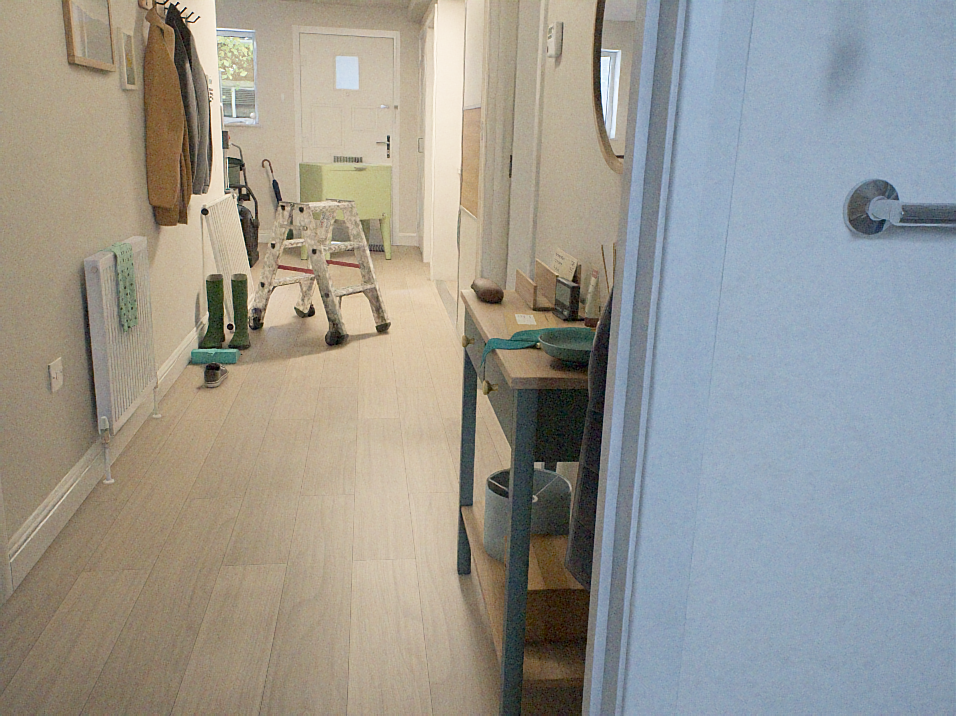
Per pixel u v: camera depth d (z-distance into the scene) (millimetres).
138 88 3439
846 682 853
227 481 2899
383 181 7676
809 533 802
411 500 2801
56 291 2524
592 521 1197
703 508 780
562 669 1612
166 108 3547
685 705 835
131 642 1999
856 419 777
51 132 2495
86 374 2788
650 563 774
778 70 684
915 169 721
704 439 747
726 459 770
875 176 718
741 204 709
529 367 1471
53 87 2516
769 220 716
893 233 734
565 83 2309
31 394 2339
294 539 2511
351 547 2475
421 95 8348
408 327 5245
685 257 701
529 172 3760
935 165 723
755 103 688
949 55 700
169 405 3649
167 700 1806
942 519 817
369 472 3016
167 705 1791
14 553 2201
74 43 2634
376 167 7588
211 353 4201
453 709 1804
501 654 1650
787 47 680
